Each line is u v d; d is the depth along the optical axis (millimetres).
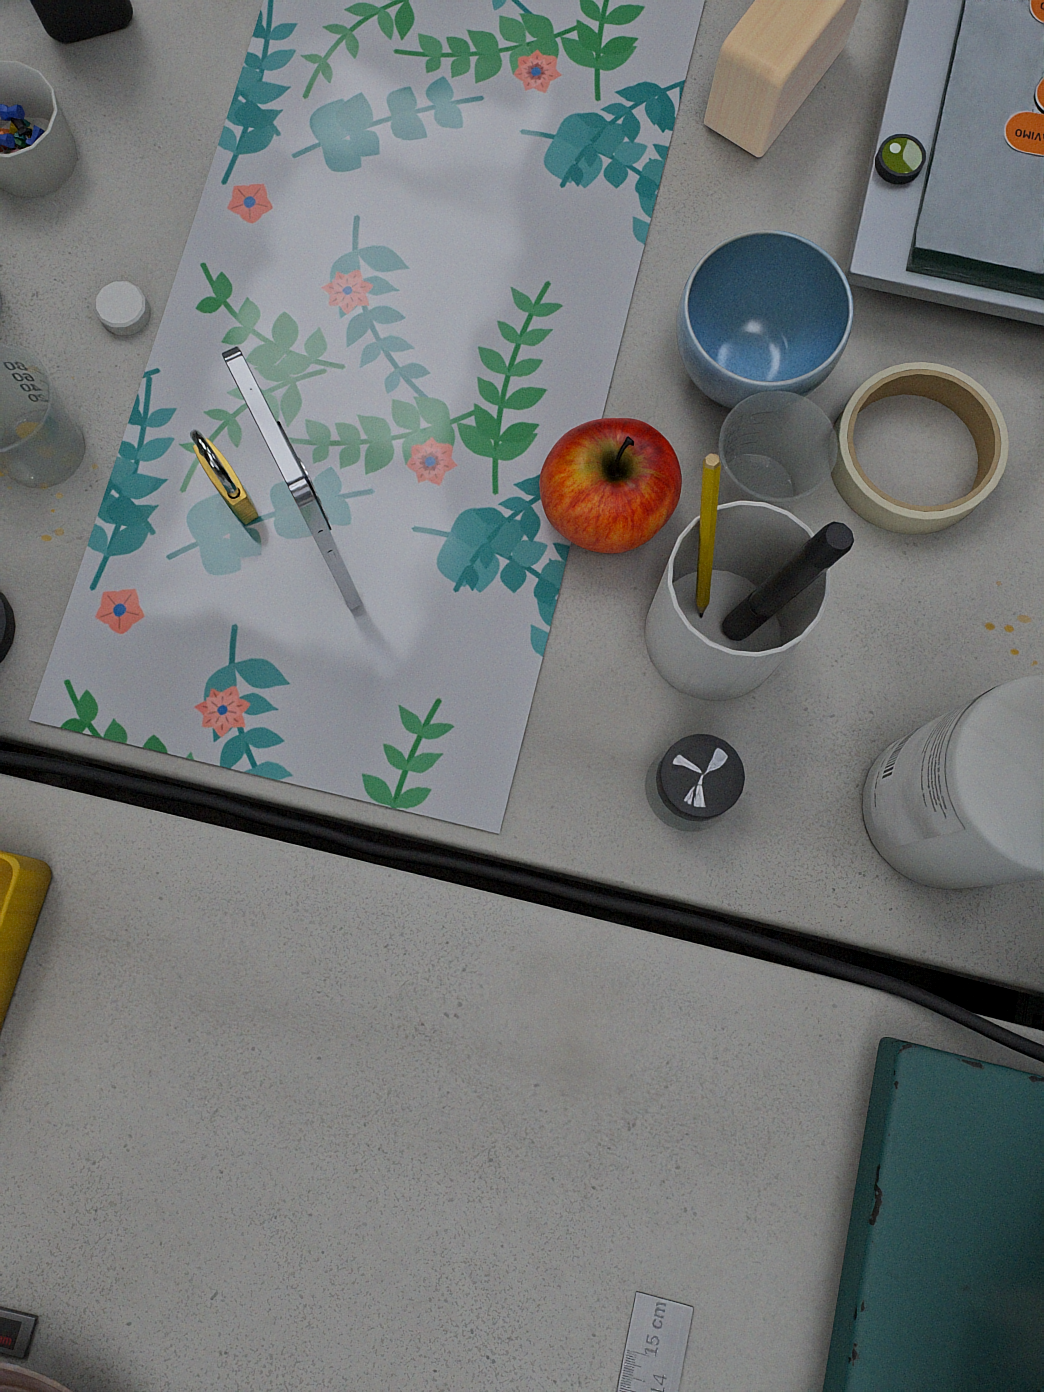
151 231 686
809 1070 545
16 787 570
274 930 557
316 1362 520
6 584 643
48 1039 547
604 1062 546
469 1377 519
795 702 632
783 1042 548
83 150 696
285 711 627
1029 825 467
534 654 634
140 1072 544
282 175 692
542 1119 540
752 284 652
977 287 643
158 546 646
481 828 615
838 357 606
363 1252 529
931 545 650
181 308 674
